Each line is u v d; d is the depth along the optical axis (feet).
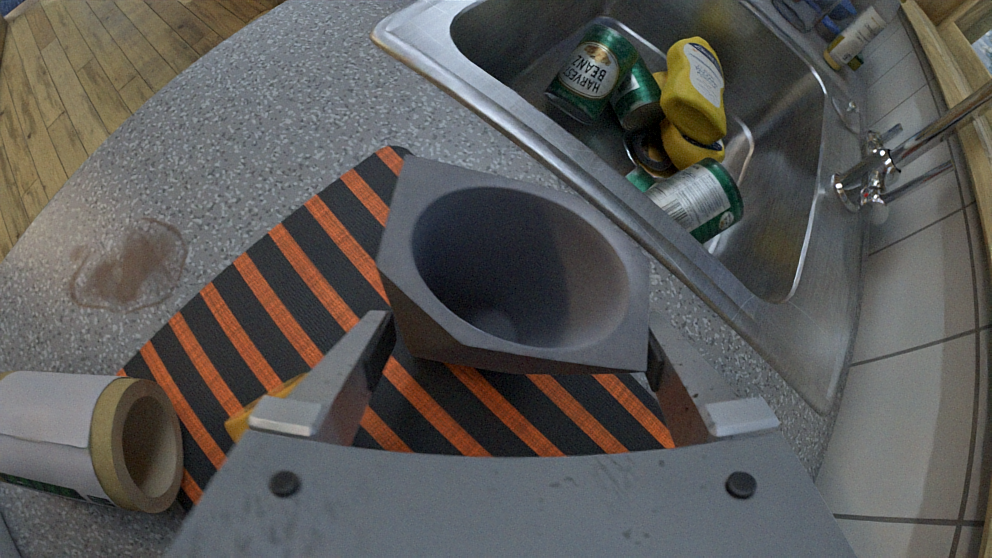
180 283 0.660
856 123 1.476
